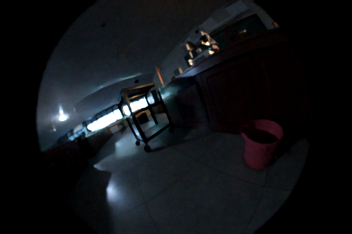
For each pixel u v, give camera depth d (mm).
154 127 1700
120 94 1052
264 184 155
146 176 651
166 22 1256
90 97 2884
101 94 3471
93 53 1019
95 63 1408
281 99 220
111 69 2296
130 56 2246
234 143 626
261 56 232
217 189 328
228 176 374
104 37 830
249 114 508
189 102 1095
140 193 449
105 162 1142
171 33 1816
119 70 2719
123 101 1238
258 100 400
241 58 369
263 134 363
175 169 653
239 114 595
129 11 524
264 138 356
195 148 847
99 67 1710
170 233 124
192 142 985
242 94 504
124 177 674
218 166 497
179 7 757
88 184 480
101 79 2415
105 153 1686
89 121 4938
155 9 712
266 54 191
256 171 267
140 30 1264
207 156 656
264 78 293
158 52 2809
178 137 1270
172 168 677
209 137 928
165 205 325
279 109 253
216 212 189
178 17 1126
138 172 733
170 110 1631
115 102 5531
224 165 476
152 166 788
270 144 188
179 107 1339
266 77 277
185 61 2782
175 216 236
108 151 1779
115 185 544
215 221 140
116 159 1175
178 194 395
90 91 2512
